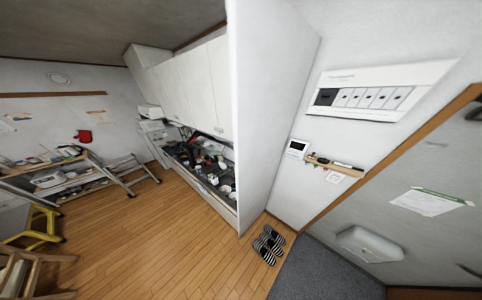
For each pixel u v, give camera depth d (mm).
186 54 609
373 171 593
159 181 2216
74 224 1543
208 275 1090
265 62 325
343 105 511
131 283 1056
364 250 902
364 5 390
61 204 1828
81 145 1925
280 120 585
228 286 1026
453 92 366
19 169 1477
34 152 1647
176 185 2141
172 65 749
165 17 661
